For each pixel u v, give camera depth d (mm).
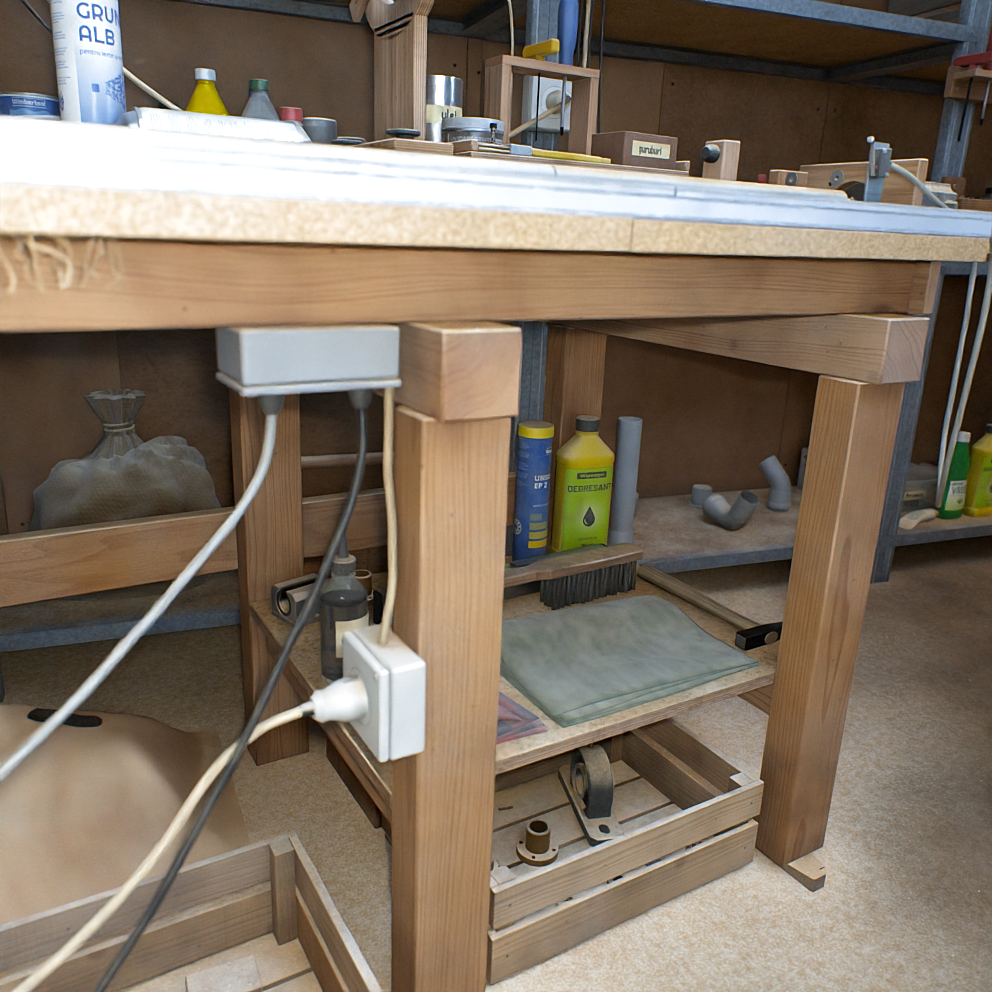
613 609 1164
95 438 1762
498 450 705
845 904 1065
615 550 1282
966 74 1693
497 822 1176
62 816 1002
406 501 705
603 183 630
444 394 642
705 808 1034
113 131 581
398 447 707
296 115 1405
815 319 969
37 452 1731
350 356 629
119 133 582
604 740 1321
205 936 933
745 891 1080
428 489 681
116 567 1159
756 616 1878
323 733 1381
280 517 1202
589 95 1320
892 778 1322
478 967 858
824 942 1005
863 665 1677
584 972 951
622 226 649
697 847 1053
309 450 1929
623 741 1316
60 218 459
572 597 1239
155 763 1104
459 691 751
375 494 1332
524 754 889
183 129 973
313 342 612
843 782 1307
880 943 1007
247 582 1206
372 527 1344
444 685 741
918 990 945
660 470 2282
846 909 1057
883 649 1747
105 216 470
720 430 2315
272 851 933
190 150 483
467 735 770
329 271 622
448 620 725
